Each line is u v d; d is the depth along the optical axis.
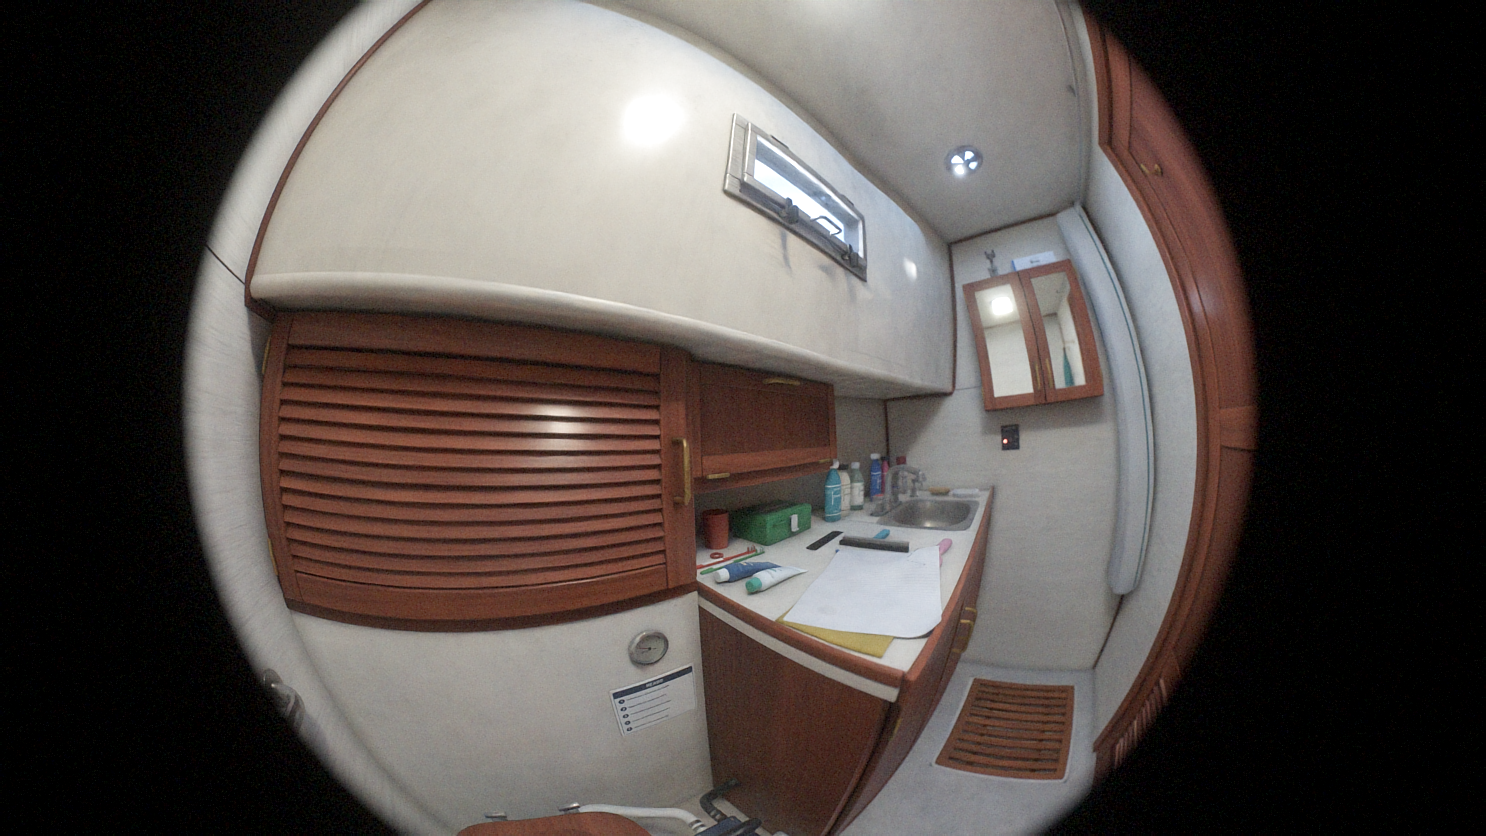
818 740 0.234
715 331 0.438
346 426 0.178
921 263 0.903
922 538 0.609
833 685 0.246
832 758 0.207
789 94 0.500
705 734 0.416
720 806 0.310
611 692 0.335
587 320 0.342
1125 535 0.313
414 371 0.244
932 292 0.946
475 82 0.160
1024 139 0.373
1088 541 0.493
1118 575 0.288
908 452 1.217
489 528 0.287
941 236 1.002
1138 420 0.334
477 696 0.208
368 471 0.192
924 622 0.290
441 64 0.109
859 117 0.539
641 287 0.365
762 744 0.304
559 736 0.256
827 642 0.304
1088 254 0.454
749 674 0.353
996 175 0.572
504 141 0.220
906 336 0.842
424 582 0.212
